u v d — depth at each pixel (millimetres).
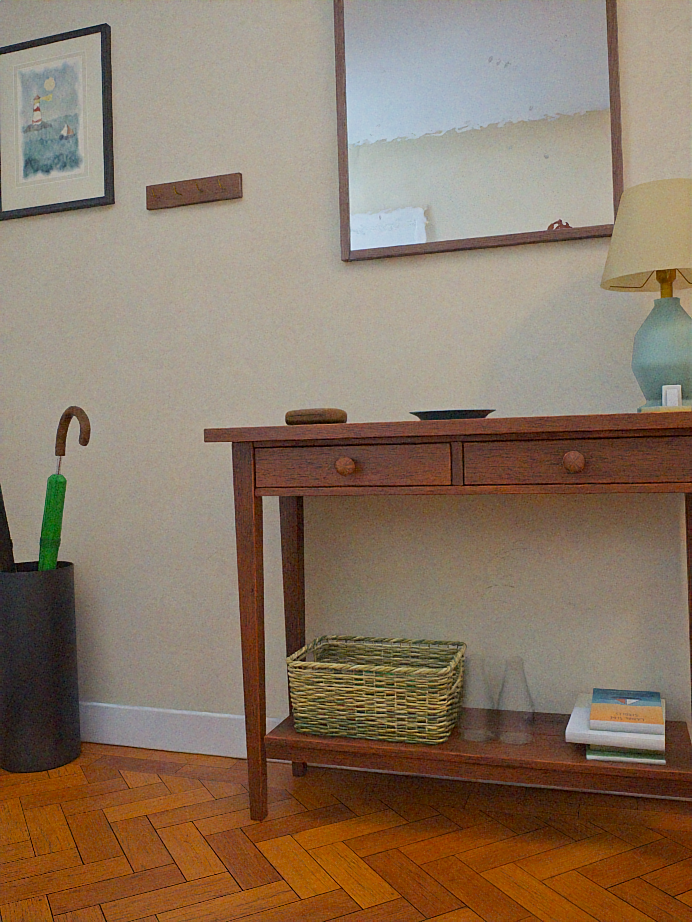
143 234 2090
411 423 1519
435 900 1366
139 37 2083
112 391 2128
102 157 2105
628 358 1734
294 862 1507
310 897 1390
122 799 1800
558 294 1776
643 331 1534
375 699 1613
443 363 1857
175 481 2075
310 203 1948
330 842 1580
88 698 2171
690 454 1403
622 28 1722
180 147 2053
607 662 1760
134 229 2098
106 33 2091
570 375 1772
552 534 1790
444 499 1863
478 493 1518
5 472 2239
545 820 1642
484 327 1827
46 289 2185
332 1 1921
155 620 2102
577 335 1765
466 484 1526
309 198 1949
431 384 1867
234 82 2003
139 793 1830
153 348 2087
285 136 1964
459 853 1522
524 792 1777
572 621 1781
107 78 2092
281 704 1998
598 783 1470
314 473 1617
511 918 1306
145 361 2095
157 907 1367
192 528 2063
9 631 1954
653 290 1670
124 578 2128
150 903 1379
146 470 2101
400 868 1474
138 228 2094
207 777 1911
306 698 1660
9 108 2193
